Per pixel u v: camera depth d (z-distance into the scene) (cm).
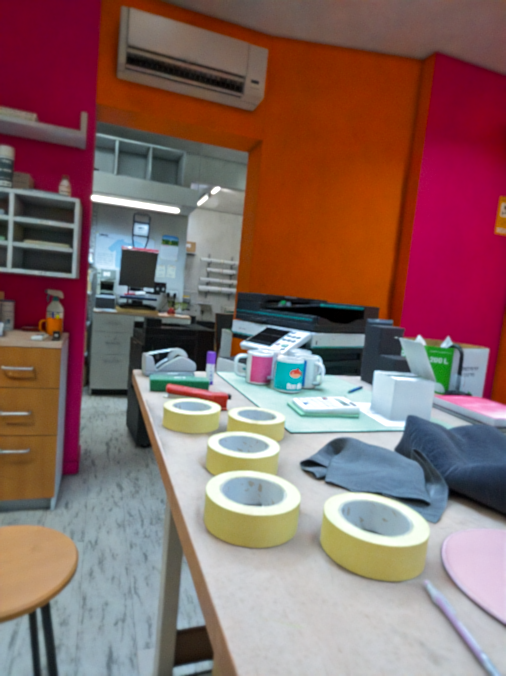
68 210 250.8
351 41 274.8
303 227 292.2
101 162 476.4
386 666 33.3
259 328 234.5
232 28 267.8
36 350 212.3
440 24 250.7
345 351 224.8
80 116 247.2
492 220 308.7
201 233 884.5
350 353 232.2
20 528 102.8
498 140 301.3
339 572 44.4
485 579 44.6
